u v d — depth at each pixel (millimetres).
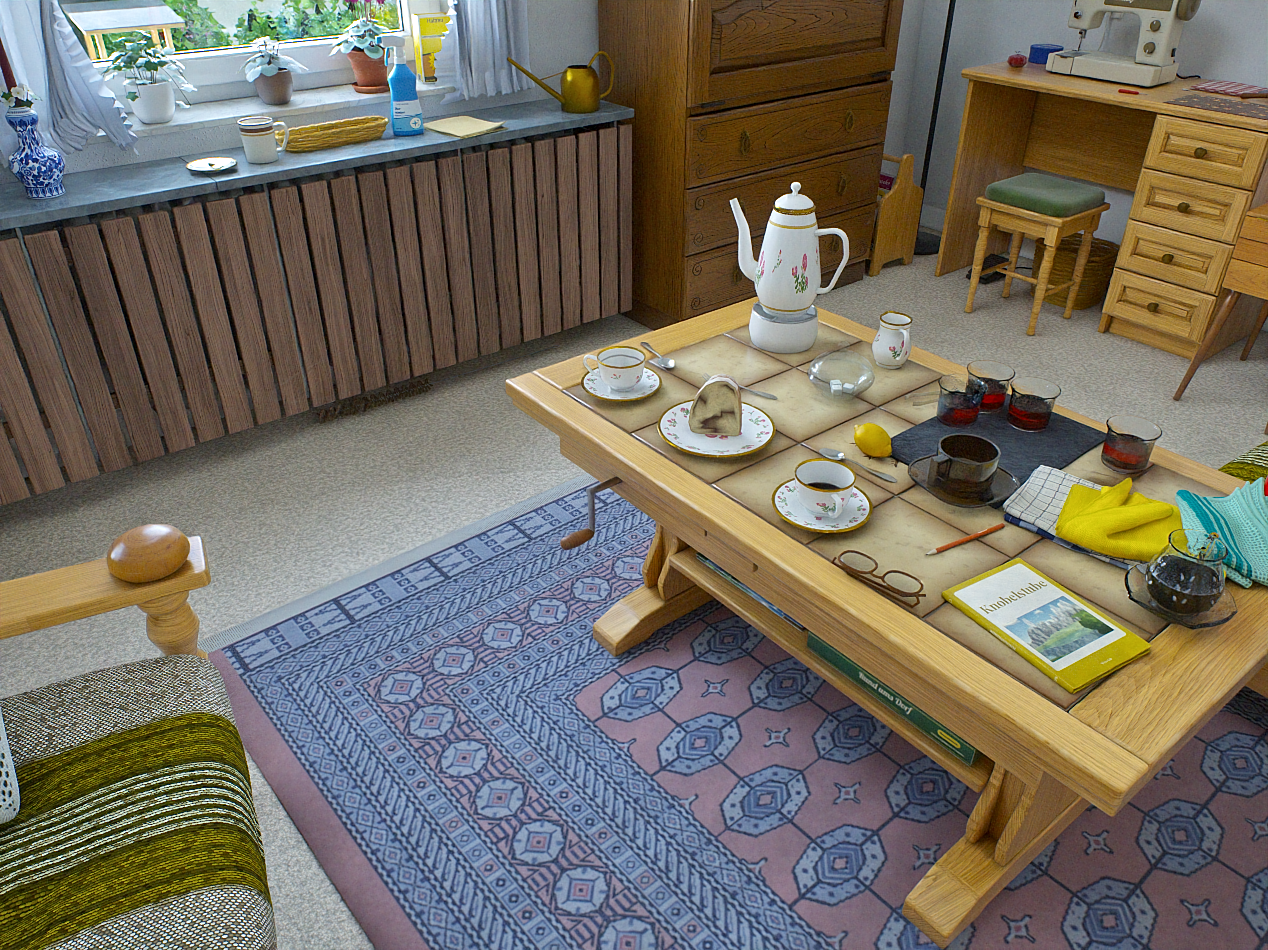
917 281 3751
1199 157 2872
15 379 2192
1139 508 1368
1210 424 2805
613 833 1617
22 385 2206
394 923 1480
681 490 1481
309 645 2002
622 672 1938
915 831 1622
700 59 2792
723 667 1949
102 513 2417
